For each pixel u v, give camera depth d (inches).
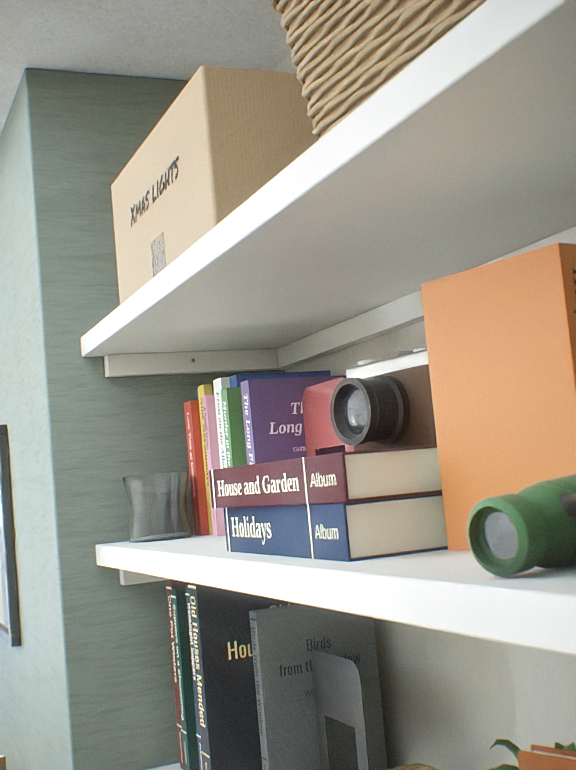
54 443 52.54
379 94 22.67
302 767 45.25
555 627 17.74
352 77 26.55
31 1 47.40
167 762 52.78
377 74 25.80
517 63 19.27
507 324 26.72
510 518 20.29
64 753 52.64
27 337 57.59
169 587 52.12
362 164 24.67
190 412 52.69
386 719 48.80
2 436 66.65
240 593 46.03
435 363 28.95
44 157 54.22
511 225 32.49
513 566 20.35
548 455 25.68
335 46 27.13
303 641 46.01
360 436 33.16
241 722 45.30
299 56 28.87
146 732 52.55
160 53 54.28
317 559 29.92
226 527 37.27
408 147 23.69
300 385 45.74
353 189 26.76
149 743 52.54
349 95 27.07
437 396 28.90
